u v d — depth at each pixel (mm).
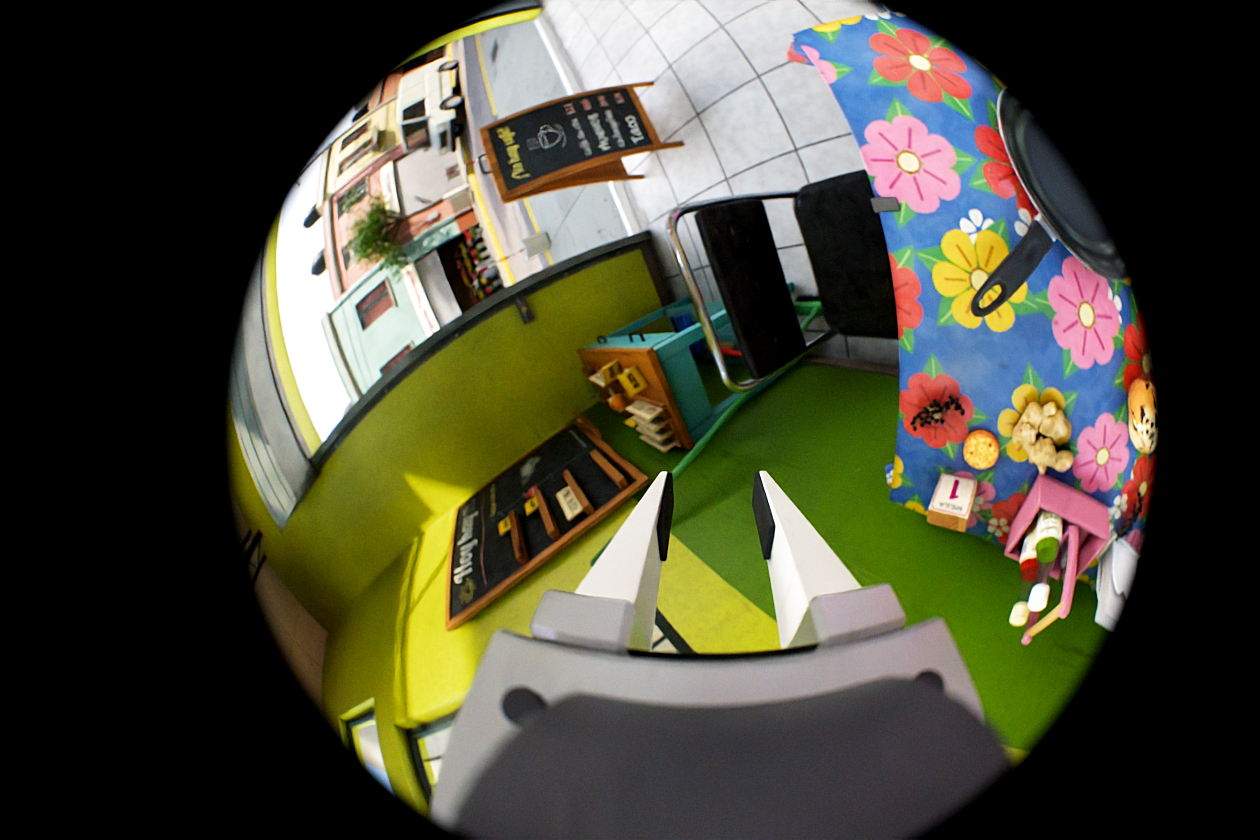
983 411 254
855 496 629
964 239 169
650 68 657
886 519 542
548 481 1159
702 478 892
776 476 788
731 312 507
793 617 59
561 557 798
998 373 214
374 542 1012
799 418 964
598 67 737
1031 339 153
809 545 69
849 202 438
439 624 640
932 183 155
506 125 612
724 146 882
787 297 552
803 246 1001
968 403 271
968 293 203
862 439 769
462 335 1229
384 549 1066
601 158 895
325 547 693
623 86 705
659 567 89
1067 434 135
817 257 597
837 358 1203
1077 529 99
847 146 564
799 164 746
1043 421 159
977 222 142
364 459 950
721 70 543
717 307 1336
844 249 527
